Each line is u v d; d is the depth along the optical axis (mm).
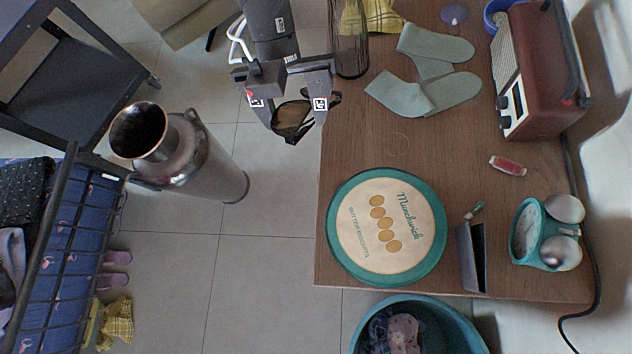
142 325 1361
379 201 485
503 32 527
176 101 1724
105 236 1261
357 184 500
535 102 446
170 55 1842
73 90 1617
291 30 374
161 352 1311
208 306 1339
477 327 1033
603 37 464
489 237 502
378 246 464
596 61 478
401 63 632
